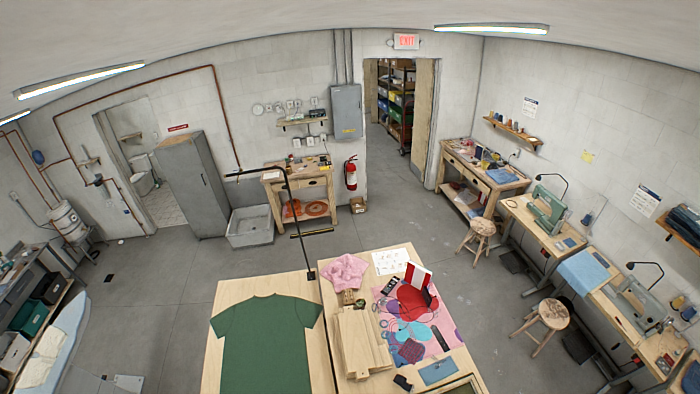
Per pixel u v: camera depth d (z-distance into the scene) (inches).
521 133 92.75
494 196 94.87
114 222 114.02
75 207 100.63
